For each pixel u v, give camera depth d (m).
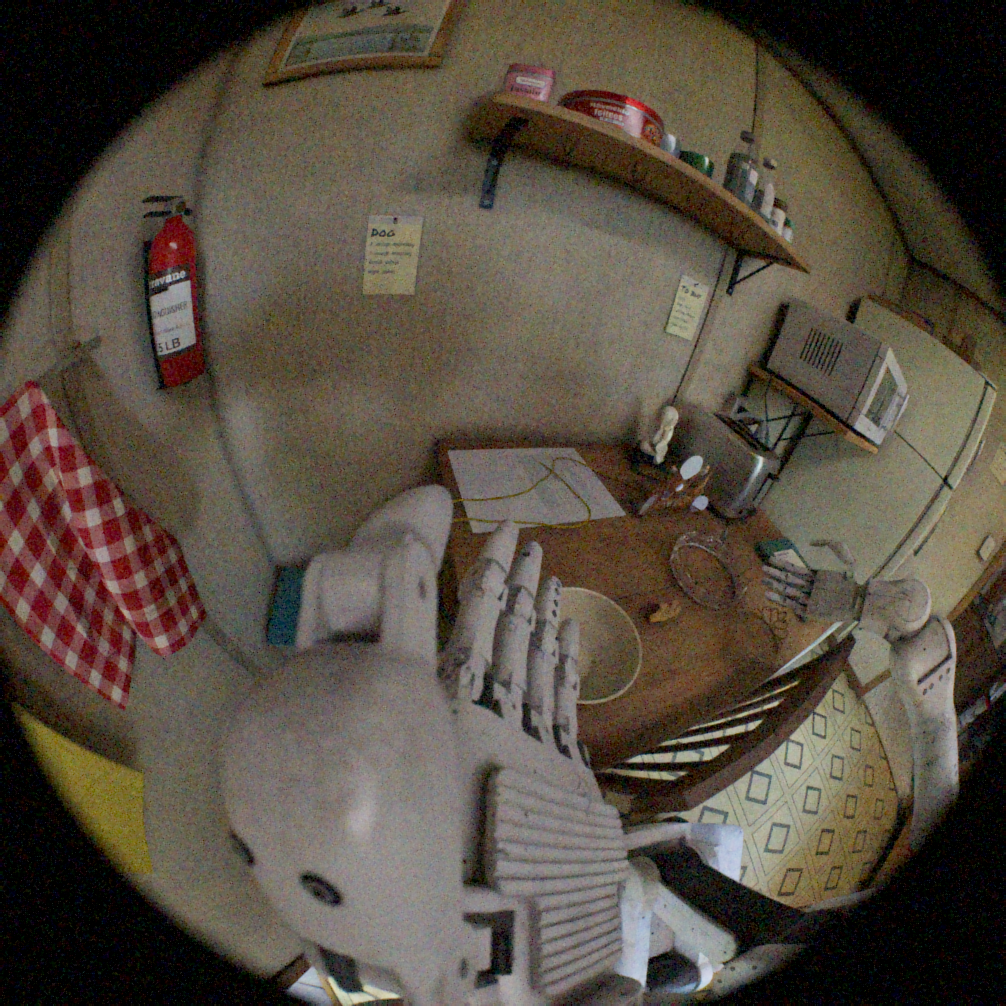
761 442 0.680
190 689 0.358
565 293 0.594
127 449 0.269
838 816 0.450
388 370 0.624
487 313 0.594
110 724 0.128
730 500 0.677
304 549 0.892
